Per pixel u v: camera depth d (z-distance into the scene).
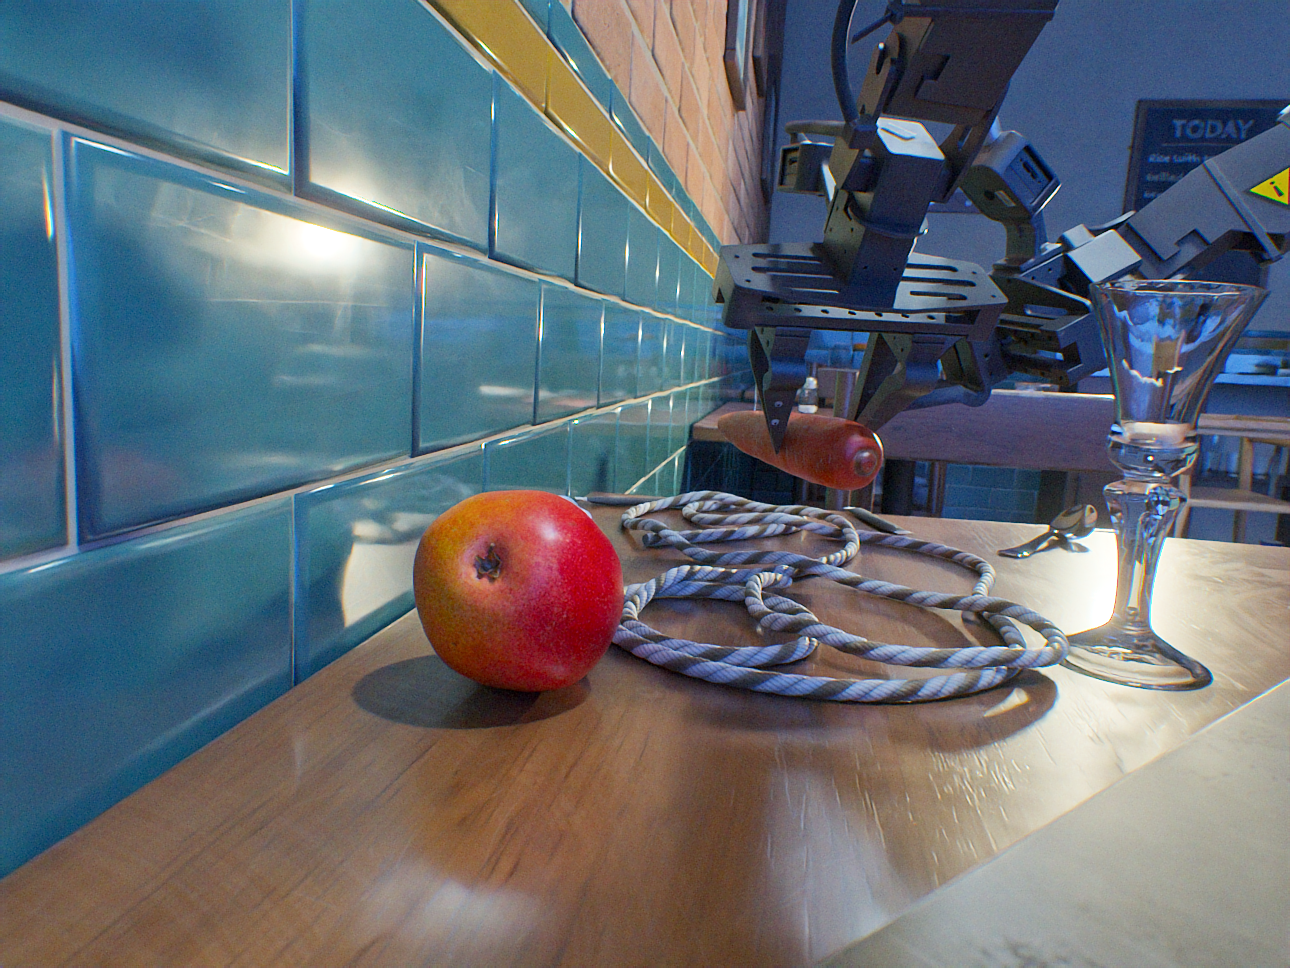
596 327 0.794
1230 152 0.556
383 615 0.409
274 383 0.309
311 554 0.343
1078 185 4.168
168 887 0.206
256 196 0.293
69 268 0.224
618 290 0.877
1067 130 4.145
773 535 0.643
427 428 0.442
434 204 0.431
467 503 0.313
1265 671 0.404
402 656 0.360
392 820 0.239
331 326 0.344
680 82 1.173
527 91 0.557
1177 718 0.342
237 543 0.296
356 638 0.385
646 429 1.120
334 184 0.339
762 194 3.468
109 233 0.232
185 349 0.264
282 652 0.328
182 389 0.264
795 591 0.493
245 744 0.277
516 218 0.553
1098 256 0.551
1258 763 0.192
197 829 0.230
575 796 0.256
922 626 0.441
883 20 0.359
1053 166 4.173
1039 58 4.125
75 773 0.236
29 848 0.223
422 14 0.404
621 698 0.329
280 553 0.322
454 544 0.299
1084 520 0.705
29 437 0.214
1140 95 4.083
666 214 1.145
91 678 0.238
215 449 0.281
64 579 0.227
